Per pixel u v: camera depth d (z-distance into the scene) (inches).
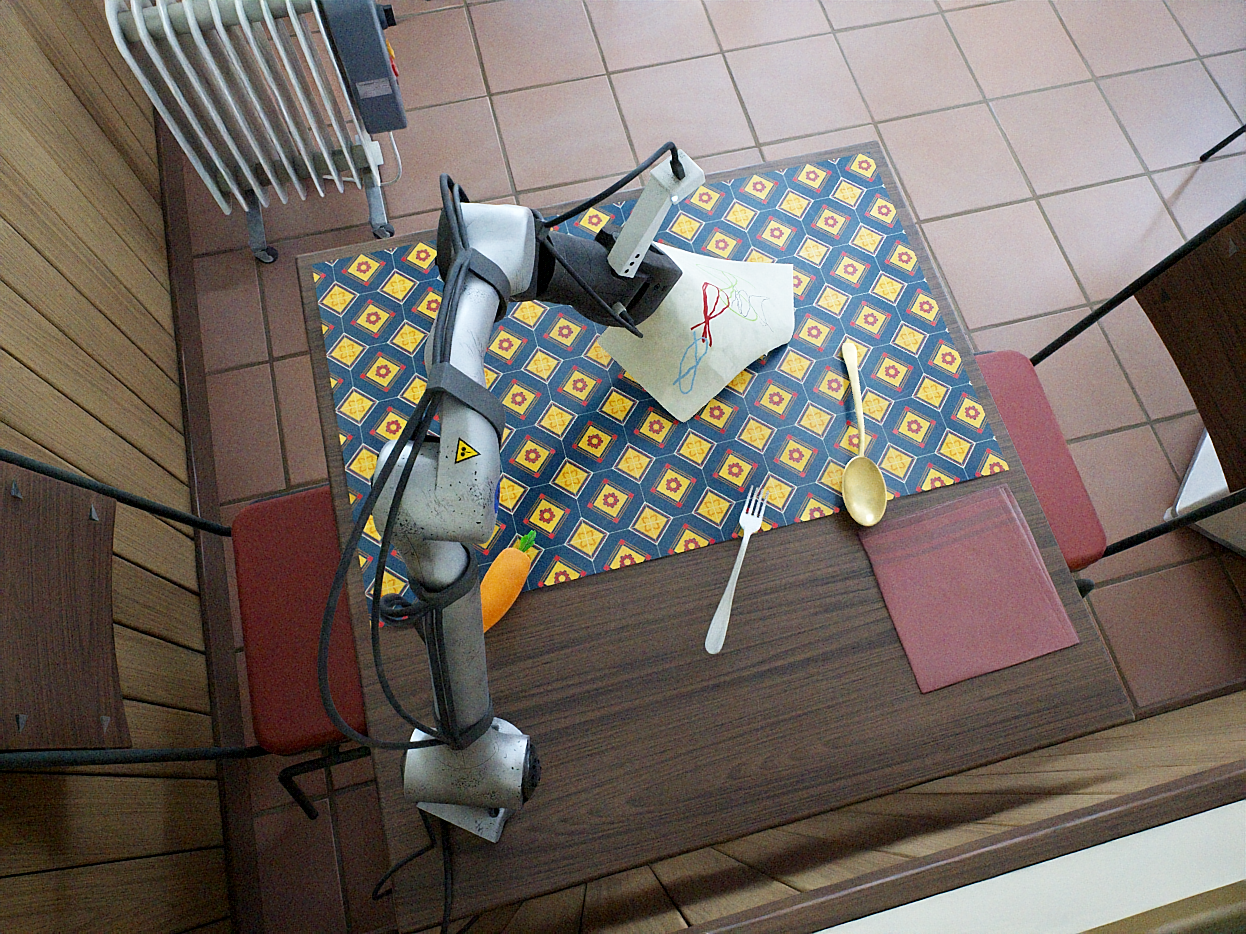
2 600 36.78
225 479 71.11
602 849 35.18
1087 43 90.24
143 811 48.73
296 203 80.66
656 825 35.55
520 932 42.25
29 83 55.84
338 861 61.53
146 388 62.76
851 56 88.77
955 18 91.00
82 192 59.99
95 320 57.21
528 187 81.99
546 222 29.78
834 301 44.33
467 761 30.35
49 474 40.72
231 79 64.84
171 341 69.77
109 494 44.18
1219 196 83.87
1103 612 69.29
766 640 38.31
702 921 31.40
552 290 31.66
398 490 21.75
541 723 36.82
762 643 38.26
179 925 49.70
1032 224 82.16
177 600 59.55
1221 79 89.02
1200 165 85.12
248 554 50.59
